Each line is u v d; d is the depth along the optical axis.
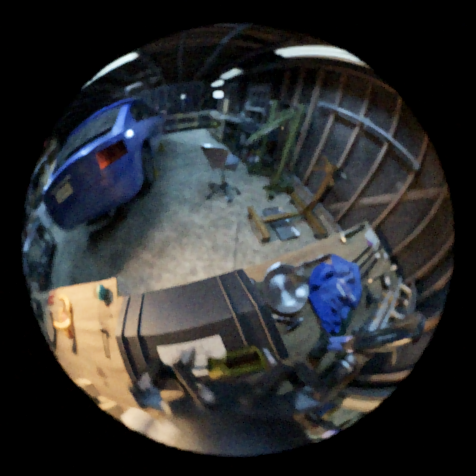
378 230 0.979
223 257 1.376
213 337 0.175
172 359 0.140
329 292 0.374
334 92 0.644
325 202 1.690
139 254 1.242
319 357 0.249
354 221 1.300
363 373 0.256
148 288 1.072
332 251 0.507
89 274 0.937
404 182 0.487
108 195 0.831
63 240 0.984
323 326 0.312
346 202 1.333
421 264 0.380
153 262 1.226
